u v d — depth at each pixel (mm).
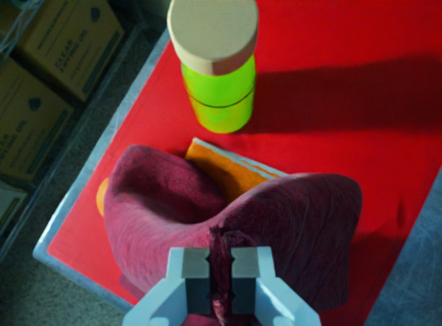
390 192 461
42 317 1336
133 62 1458
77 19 1041
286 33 495
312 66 487
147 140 483
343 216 255
